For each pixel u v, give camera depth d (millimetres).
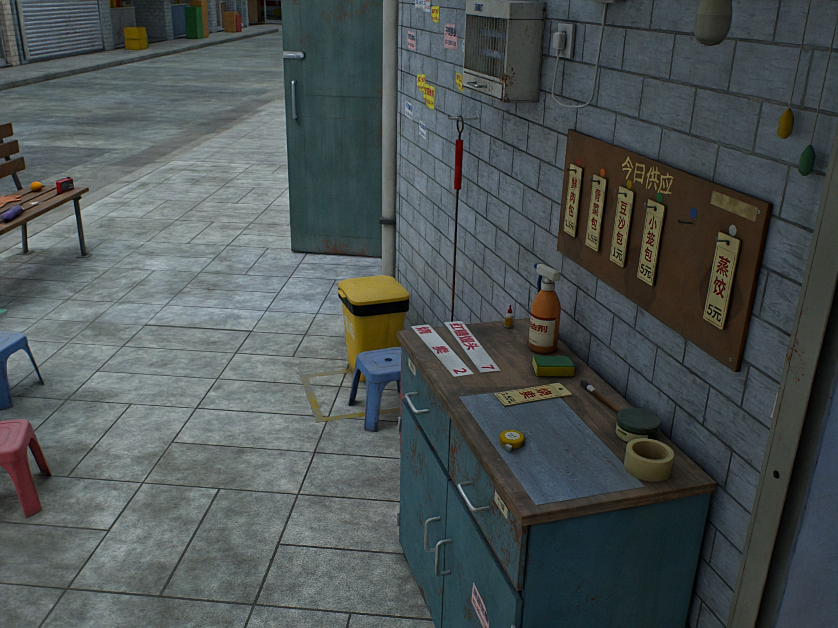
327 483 2979
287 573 2523
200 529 2714
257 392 3622
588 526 1595
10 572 2498
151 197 6774
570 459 1703
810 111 1338
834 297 1312
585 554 1622
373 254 5416
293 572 2527
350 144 5147
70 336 4137
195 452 3153
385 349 3488
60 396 3547
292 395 3603
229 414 3434
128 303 4571
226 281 4939
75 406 3468
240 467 3064
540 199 2373
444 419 1982
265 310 4524
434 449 2133
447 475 2022
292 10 4880
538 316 2157
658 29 1729
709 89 1583
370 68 4950
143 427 3319
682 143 1684
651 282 1805
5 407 3429
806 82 1340
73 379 3698
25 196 5007
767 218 1448
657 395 1863
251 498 2883
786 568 1483
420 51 3365
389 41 3719
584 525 1591
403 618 2357
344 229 5372
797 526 1446
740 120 1505
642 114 1817
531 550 1575
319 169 5236
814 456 1389
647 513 1629
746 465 1579
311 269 5178
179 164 7990
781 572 1495
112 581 2472
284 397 3584
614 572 1666
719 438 1654
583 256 2121
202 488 2932
